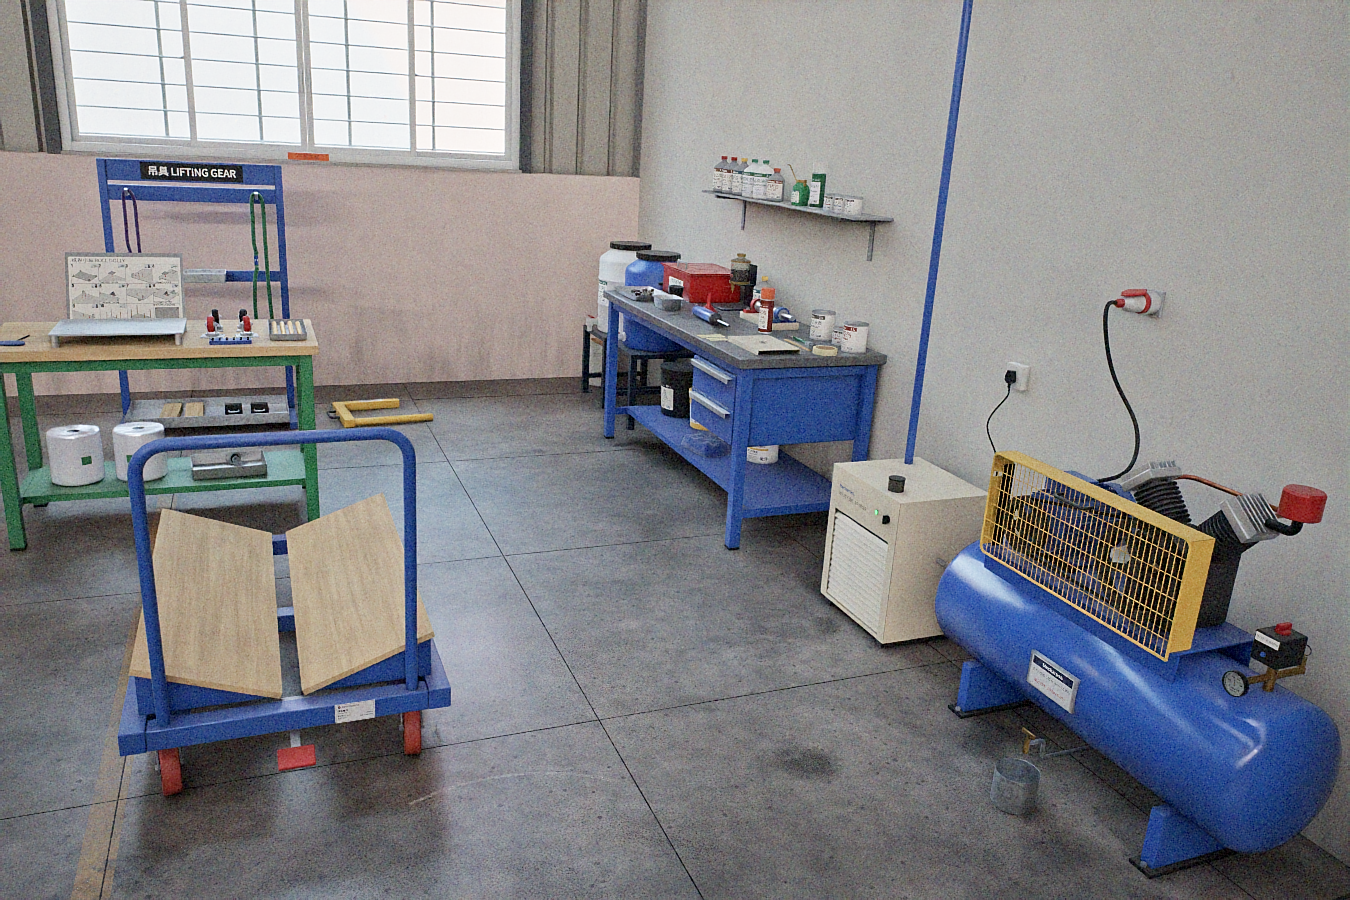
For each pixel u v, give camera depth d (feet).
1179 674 8.294
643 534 14.899
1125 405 10.118
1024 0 11.591
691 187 20.620
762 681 11.051
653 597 12.897
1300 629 8.929
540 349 23.616
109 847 8.020
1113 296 10.649
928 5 13.205
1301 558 8.880
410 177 21.444
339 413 19.504
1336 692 8.659
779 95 17.012
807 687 10.984
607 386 19.134
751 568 13.941
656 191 22.402
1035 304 11.722
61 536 13.660
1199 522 9.832
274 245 20.848
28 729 9.456
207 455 14.939
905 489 11.783
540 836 8.434
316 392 21.439
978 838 8.729
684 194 20.972
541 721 10.065
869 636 12.208
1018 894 8.096
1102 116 10.641
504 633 11.761
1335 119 8.371
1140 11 10.113
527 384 23.136
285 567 13.129
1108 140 10.586
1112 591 8.790
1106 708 8.639
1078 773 9.735
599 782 9.178
